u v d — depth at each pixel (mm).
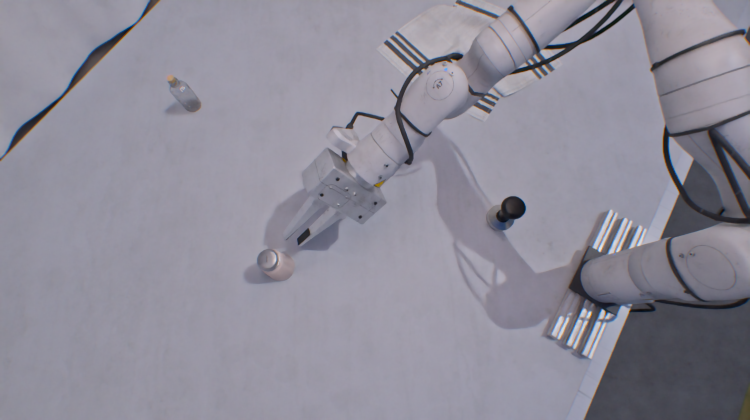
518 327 732
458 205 798
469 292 748
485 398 696
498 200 803
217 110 847
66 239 760
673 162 836
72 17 805
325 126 842
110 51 884
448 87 476
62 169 801
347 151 562
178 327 719
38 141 817
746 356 1509
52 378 690
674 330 1531
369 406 688
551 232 786
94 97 850
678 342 1518
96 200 784
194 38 899
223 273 748
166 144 822
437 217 789
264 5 930
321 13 927
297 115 848
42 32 769
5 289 731
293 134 835
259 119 843
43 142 817
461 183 812
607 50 915
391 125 526
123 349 706
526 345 723
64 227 767
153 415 677
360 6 935
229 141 827
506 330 730
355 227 780
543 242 780
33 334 710
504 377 706
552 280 758
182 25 908
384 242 772
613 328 738
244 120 842
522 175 820
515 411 691
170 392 687
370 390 695
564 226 790
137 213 778
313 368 704
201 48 891
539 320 736
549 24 451
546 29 455
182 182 799
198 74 872
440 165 822
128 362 700
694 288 488
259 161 816
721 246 434
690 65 420
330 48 899
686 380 1479
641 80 893
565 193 810
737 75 402
